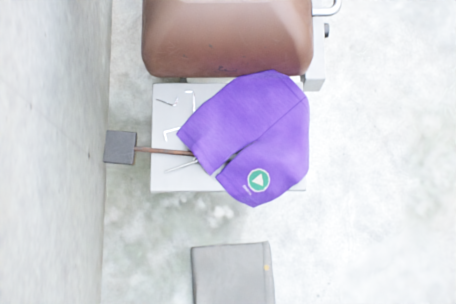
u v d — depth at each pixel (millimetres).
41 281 1525
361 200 2319
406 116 2390
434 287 2250
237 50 1378
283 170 1422
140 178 2337
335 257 2273
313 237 2289
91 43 2097
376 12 2485
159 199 2320
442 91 2412
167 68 1433
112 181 2335
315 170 2344
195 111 1479
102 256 2268
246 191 1445
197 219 2303
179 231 2294
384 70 2431
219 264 2257
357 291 2247
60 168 1699
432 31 2467
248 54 1391
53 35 1638
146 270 2263
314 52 1569
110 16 2446
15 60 1343
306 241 2286
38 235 1501
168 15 1334
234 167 1435
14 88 1335
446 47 2452
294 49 1377
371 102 2403
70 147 1808
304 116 1483
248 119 1477
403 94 2410
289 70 1453
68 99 1788
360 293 2245
